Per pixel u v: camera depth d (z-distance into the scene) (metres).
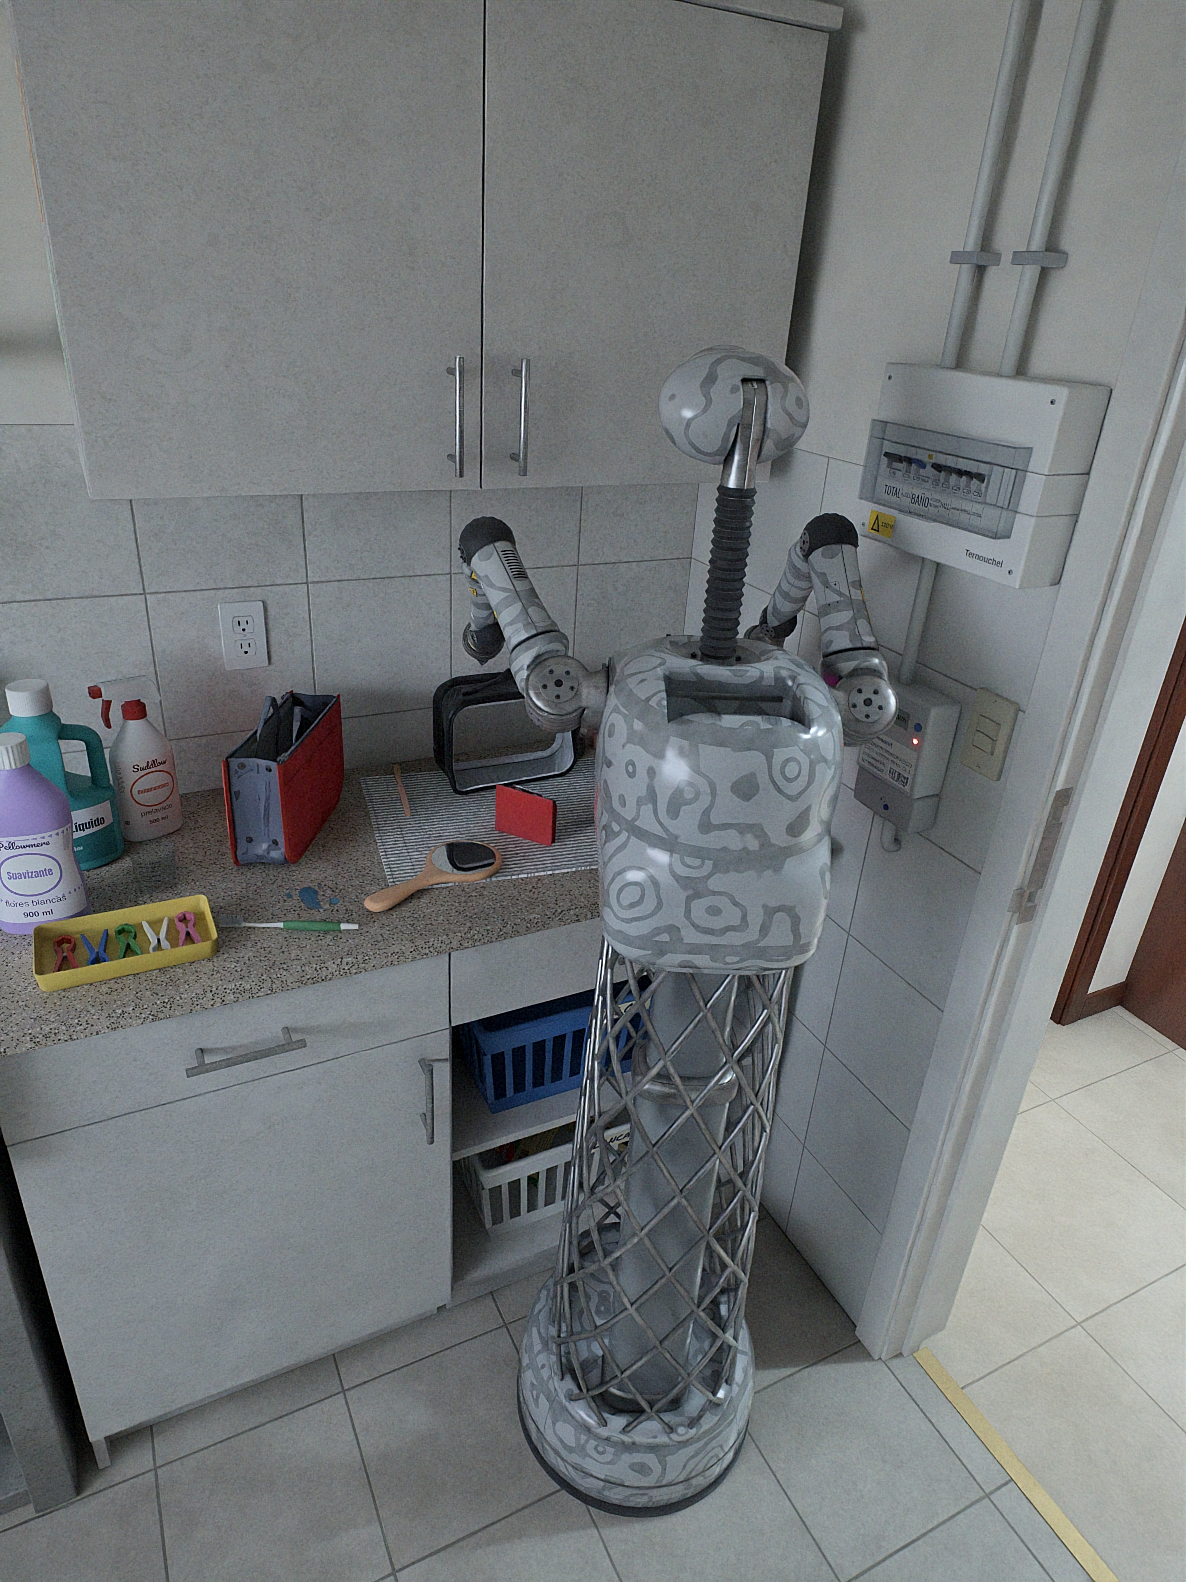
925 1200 1.640
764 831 1.008
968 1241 1.768
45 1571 1.457
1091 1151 2.315
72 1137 1.279
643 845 1.050
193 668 1.636
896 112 1.354
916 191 1.345
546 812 1.592
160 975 1.277
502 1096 1.766
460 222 1.253
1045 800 1.307
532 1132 1.716
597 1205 1.952
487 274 1.293
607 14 1.226
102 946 1.300
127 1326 1.456
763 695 1.111
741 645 1.222
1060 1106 2.442
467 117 1.206
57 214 1.071
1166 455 1.116
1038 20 1.151
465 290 1.290
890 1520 1.586
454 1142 1.671
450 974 1.449
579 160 1.284
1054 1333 1.895
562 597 1.887
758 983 1.123
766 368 1.051
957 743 1.433
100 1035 1.235
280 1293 1.568
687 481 1.557
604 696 1.187
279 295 1.198
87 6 1.011
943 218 1.313
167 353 1.172
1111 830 1.399
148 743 1.515
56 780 1.402
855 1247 1.847
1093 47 1.099
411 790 1.766
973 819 1.428
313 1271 1.580
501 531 1.265
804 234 1.550
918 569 1.448
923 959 1.566
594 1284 1.726
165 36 1.048
